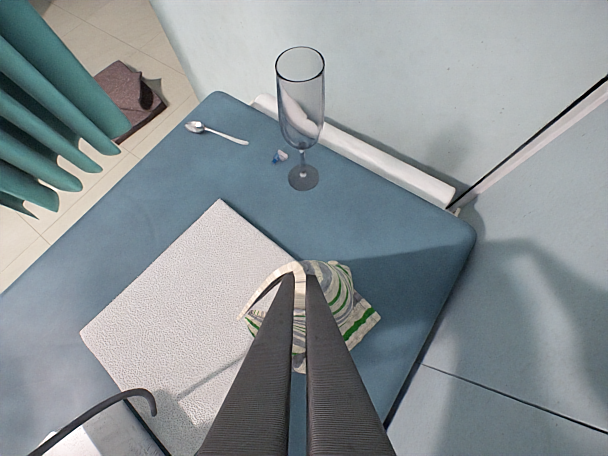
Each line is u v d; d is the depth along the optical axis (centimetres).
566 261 24.3
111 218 45.2
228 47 68.1
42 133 77.2
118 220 45.0
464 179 65.3
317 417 5.1
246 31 60.9
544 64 38.6
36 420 34.9
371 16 44.9
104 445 27.9
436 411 28.3
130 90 140.1
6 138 71.7
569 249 24.8
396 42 46.4
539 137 45.9
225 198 45.3
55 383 36.4
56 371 36.9
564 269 23.9
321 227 42.4
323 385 5.7
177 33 73.5
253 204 44.6
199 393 34.1
